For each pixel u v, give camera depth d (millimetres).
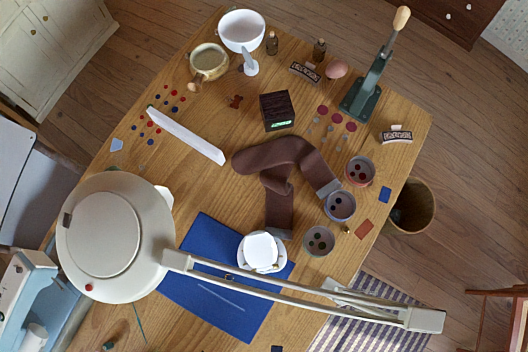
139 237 467
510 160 1722
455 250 1602
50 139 1843
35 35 1459
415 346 1473
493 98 1837
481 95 1842
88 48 1922
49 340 763
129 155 982
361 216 916
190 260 467
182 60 1064
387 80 1872
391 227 1403
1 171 864
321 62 1046
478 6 1564
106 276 451
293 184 945
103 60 1976
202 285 878
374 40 1951
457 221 1643
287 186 920
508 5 1578
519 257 1562
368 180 939
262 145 968
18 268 605
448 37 1954
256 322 848
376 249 1625
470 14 1663
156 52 1968
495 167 1714
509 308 1486
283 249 880
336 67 977
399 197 1648
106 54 1988
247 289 442
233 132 991
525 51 1771
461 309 1513
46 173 1012
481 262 1574
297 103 1009
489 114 1806
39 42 1517
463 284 1549
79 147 1819
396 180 939
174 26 2020
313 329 840
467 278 1556
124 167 973
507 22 1701
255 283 876
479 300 1517
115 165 952
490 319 1481
